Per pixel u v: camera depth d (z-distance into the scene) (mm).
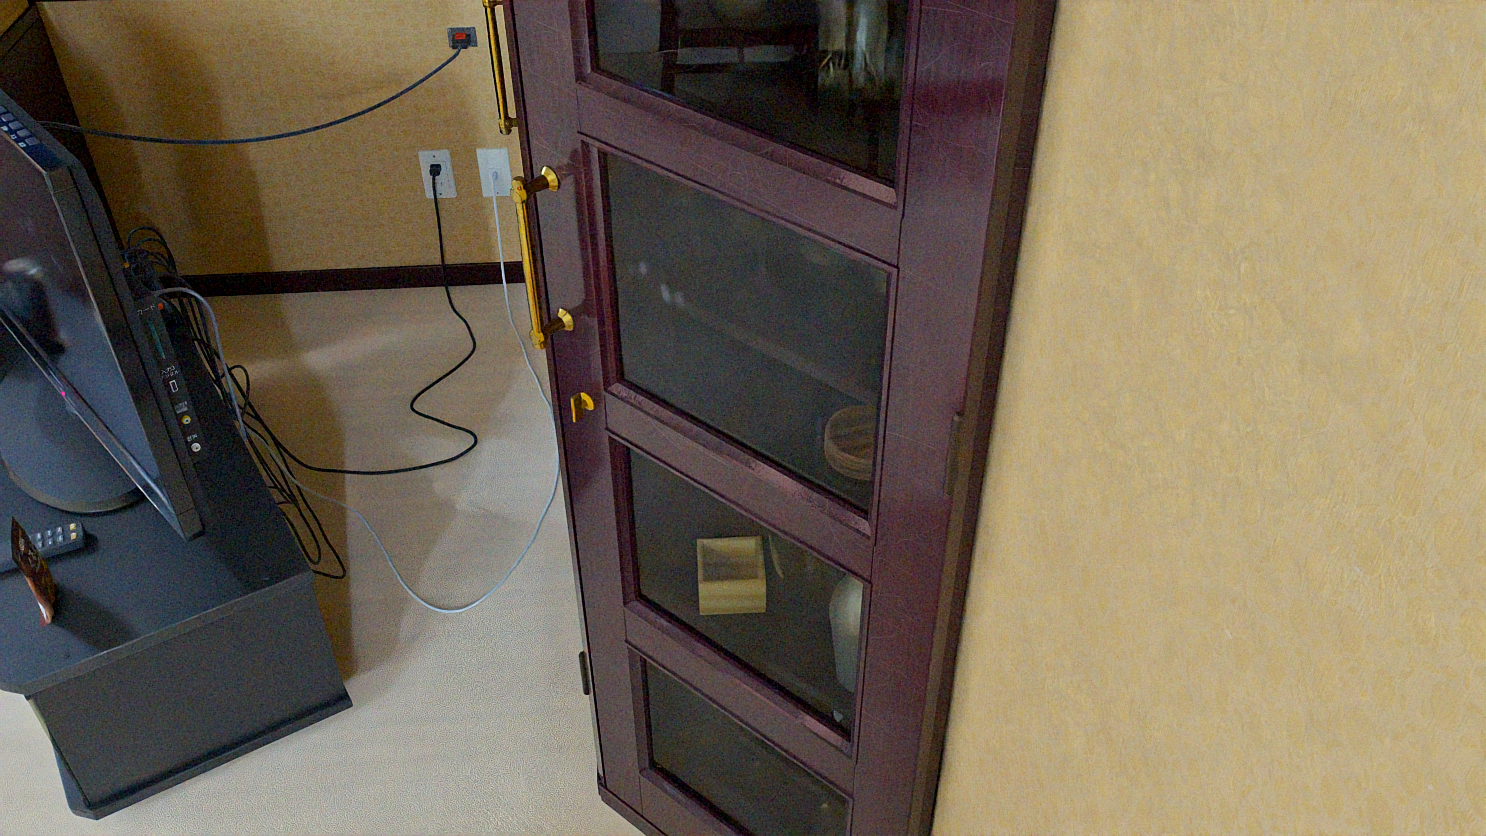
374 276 3070
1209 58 649
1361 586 530
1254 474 622
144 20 2650
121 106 2762
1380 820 525
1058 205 906
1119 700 832
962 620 1283
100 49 2680
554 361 1446
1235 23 618
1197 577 697
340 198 2943
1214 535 672
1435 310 470
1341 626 548
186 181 2884
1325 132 540
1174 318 710
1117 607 827
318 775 2018
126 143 2815
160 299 2357
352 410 2732
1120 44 770
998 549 1125
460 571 2364
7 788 1998
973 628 1236
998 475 1111
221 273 3039
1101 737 872
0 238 1883
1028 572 1032
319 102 2794
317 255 3031
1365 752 534
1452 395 462
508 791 1996
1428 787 490
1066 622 938
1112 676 843
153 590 1829
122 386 1646
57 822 1951
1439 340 468
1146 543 770
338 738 2073
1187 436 701
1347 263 528
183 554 1885
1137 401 773
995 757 1175
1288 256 577
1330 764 563
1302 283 566
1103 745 869
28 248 1744
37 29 2601
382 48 2730
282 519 1943
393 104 2811
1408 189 482
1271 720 618
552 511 2490
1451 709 472
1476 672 456
